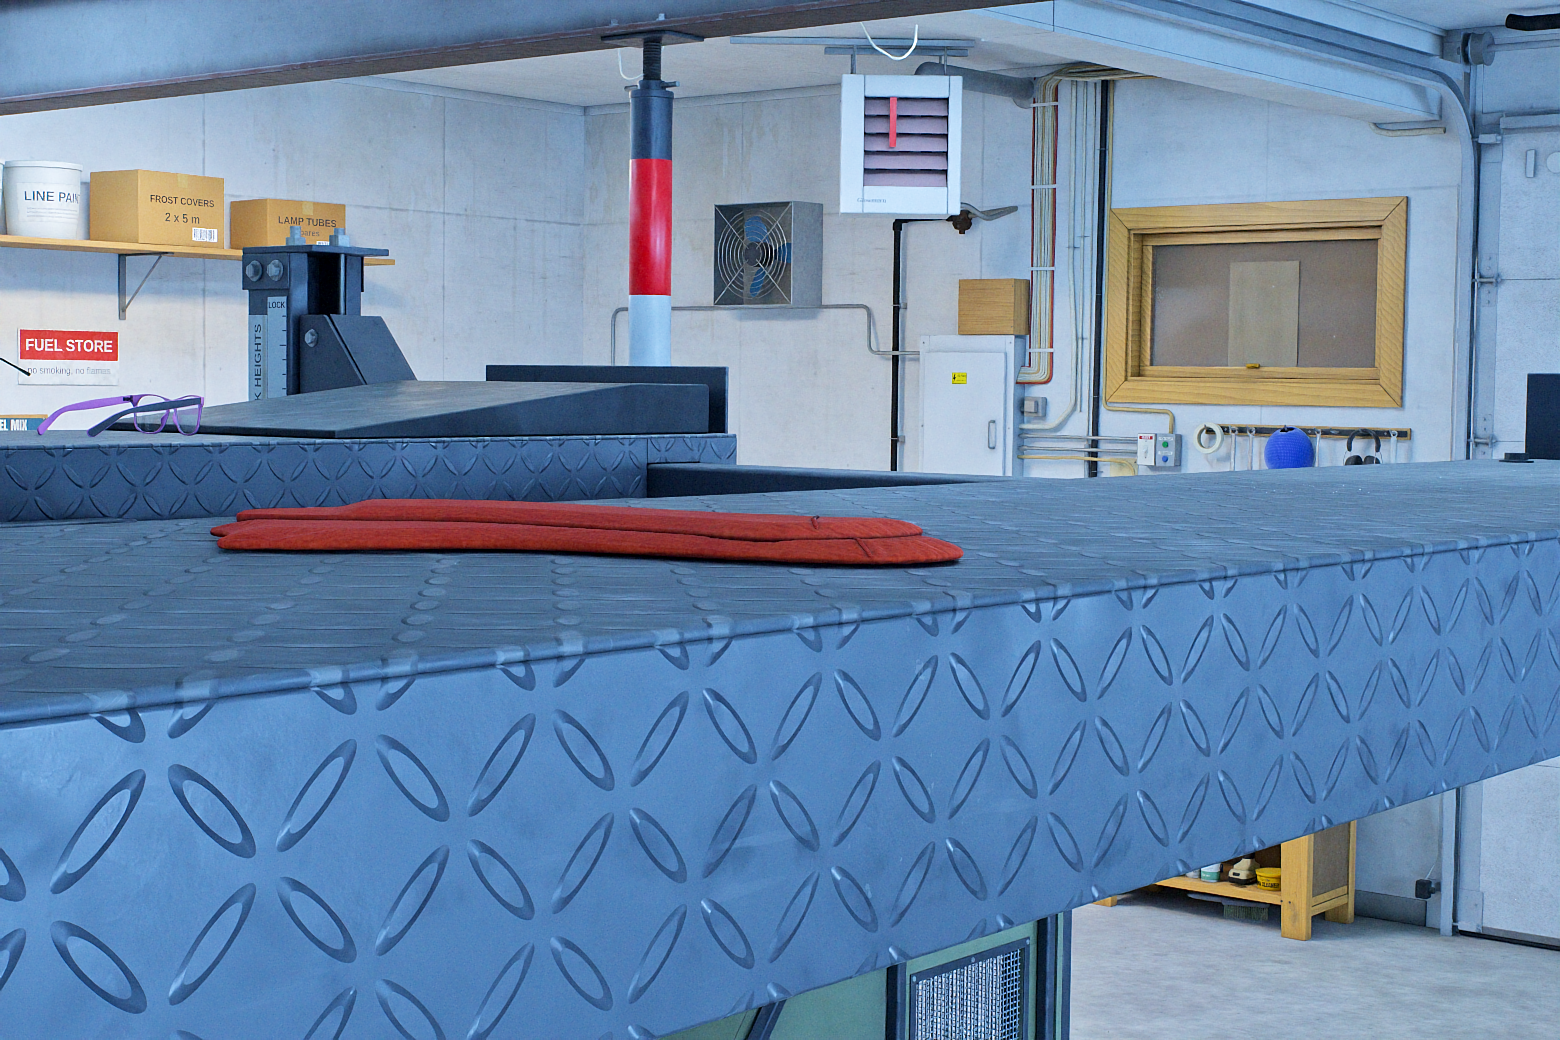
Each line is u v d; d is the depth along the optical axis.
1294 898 7.802
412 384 3.016
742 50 8.542
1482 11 7.444
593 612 0.685
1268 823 0.927
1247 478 1.732
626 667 0.631
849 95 8.094
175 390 8.759
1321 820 0.963
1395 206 7.970
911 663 0.733
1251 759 0.913
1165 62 6.542
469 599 0.721
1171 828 0.866
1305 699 0.947
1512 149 7.668
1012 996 2.971
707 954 0.663
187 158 8.751
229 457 2.341
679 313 10.072
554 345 10.305
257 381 3.259
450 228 9.794
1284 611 0.928
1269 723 0.923
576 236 10.379
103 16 4.955
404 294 9.615
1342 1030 6.712
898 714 0.729
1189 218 8.471
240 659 0.563
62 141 8.332
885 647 0.722
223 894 0.530
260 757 0.536
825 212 9.548
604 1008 0.630
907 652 0.731
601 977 0.629
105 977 0.506
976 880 0.767
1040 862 0.797
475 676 0.588
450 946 0.585
